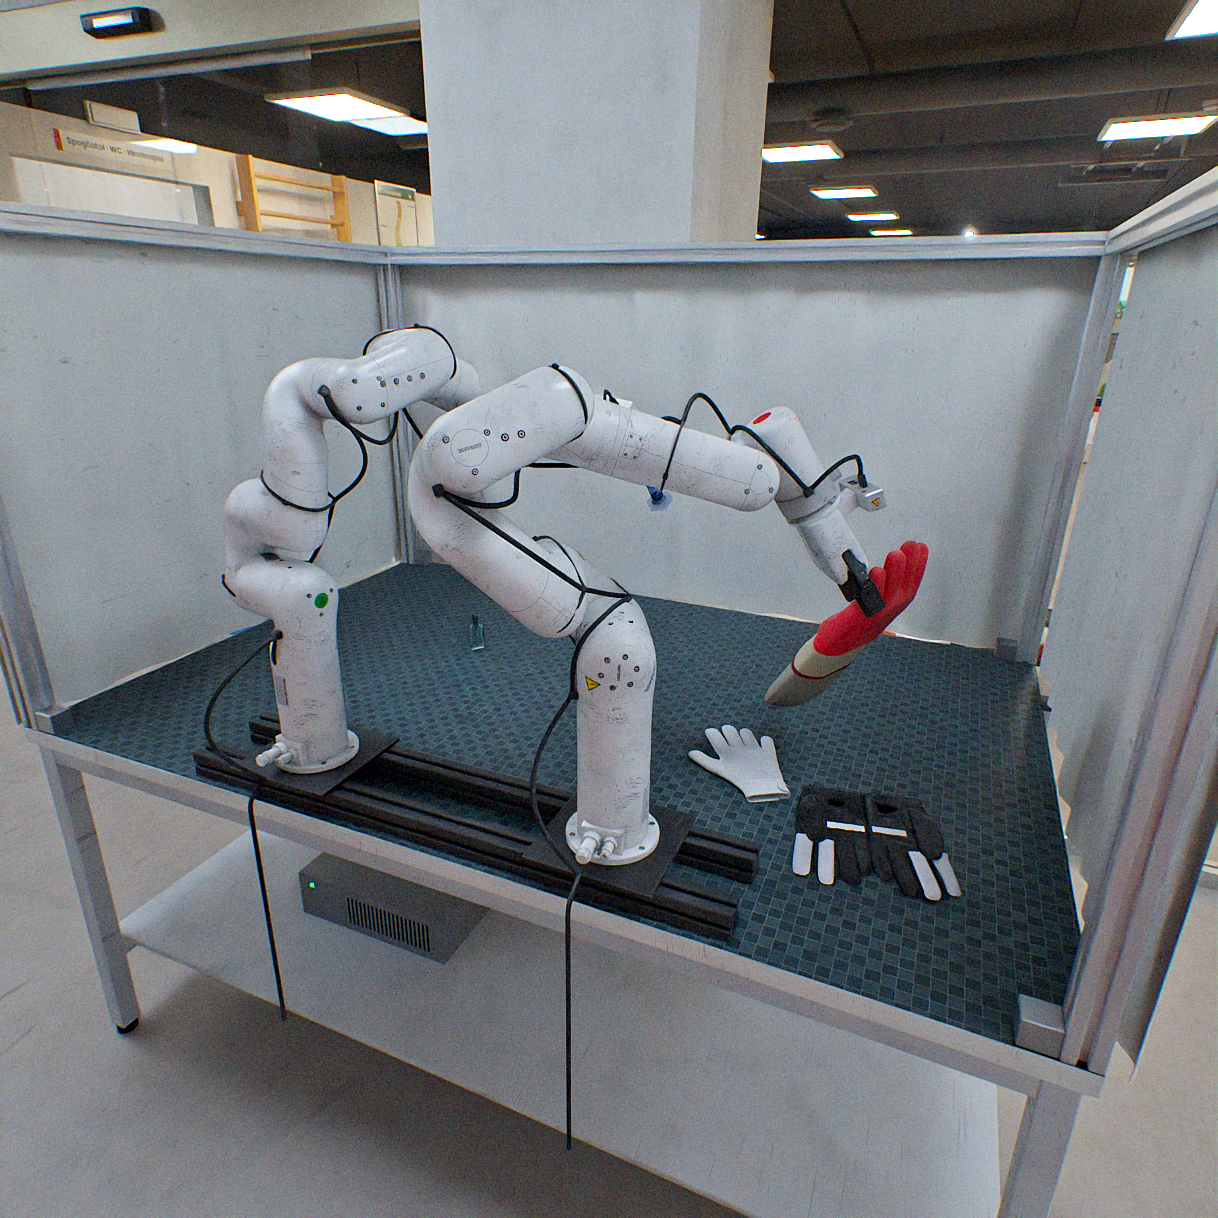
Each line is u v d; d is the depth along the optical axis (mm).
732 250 1699
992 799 1239
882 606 1092
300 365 1115
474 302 2026
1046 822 1186
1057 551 1625
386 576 2208
